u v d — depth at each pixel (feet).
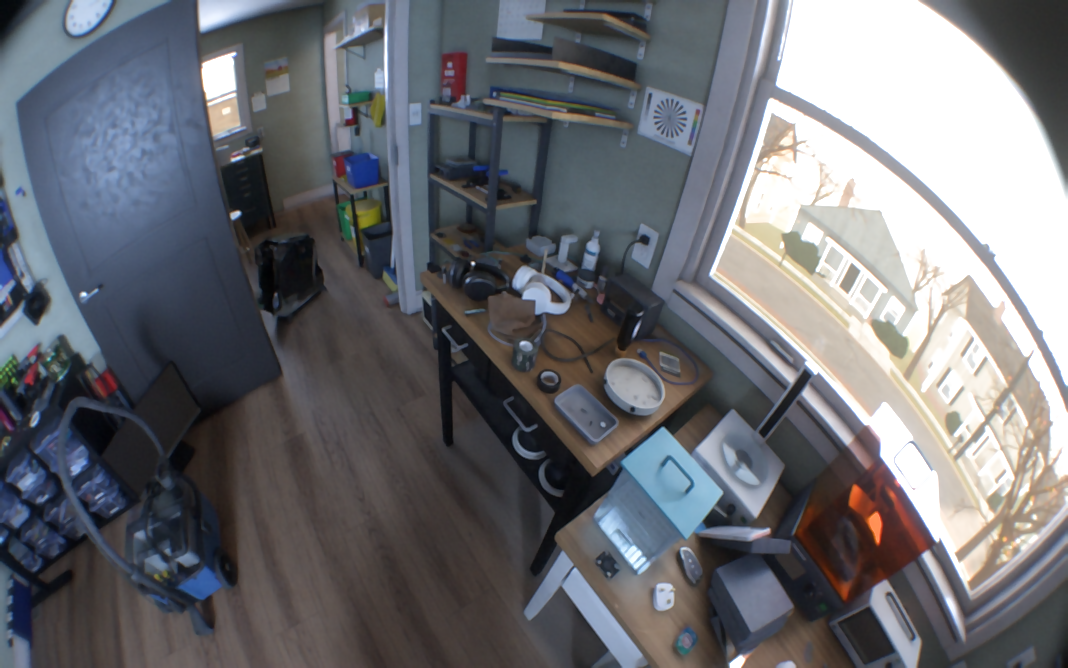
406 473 5.288
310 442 5.441
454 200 5.713
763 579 1.791
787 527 2.081
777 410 2.325
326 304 7.724
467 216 5.365
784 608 1.584
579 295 3.412
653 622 1.959
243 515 4.525
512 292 3.413
